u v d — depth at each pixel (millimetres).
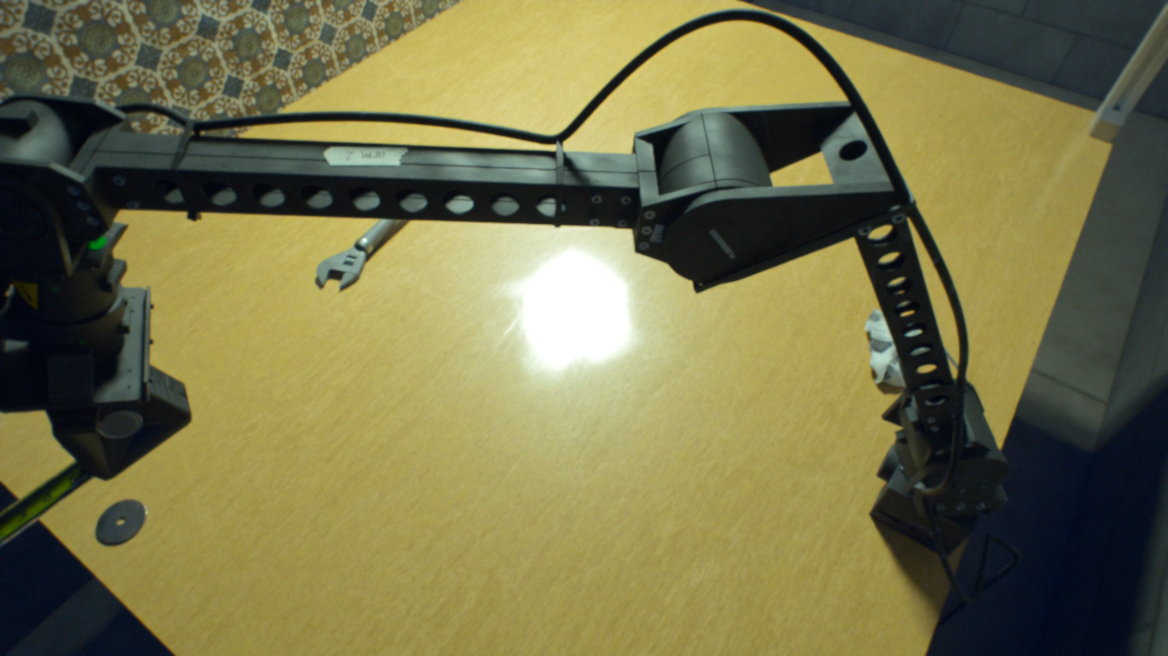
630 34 1414
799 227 399
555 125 1222
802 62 1350
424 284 988
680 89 1292
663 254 426
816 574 734
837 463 815
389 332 935
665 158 427
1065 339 1912
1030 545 1551
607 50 1376
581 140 1196
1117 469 1500
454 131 1211
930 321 508
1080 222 1071
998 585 1496
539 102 1266
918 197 1106
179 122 419
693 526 767
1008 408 862
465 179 405
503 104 1261
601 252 1029
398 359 907
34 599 1403
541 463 814
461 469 809
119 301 497
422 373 893
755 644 691
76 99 409
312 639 693
